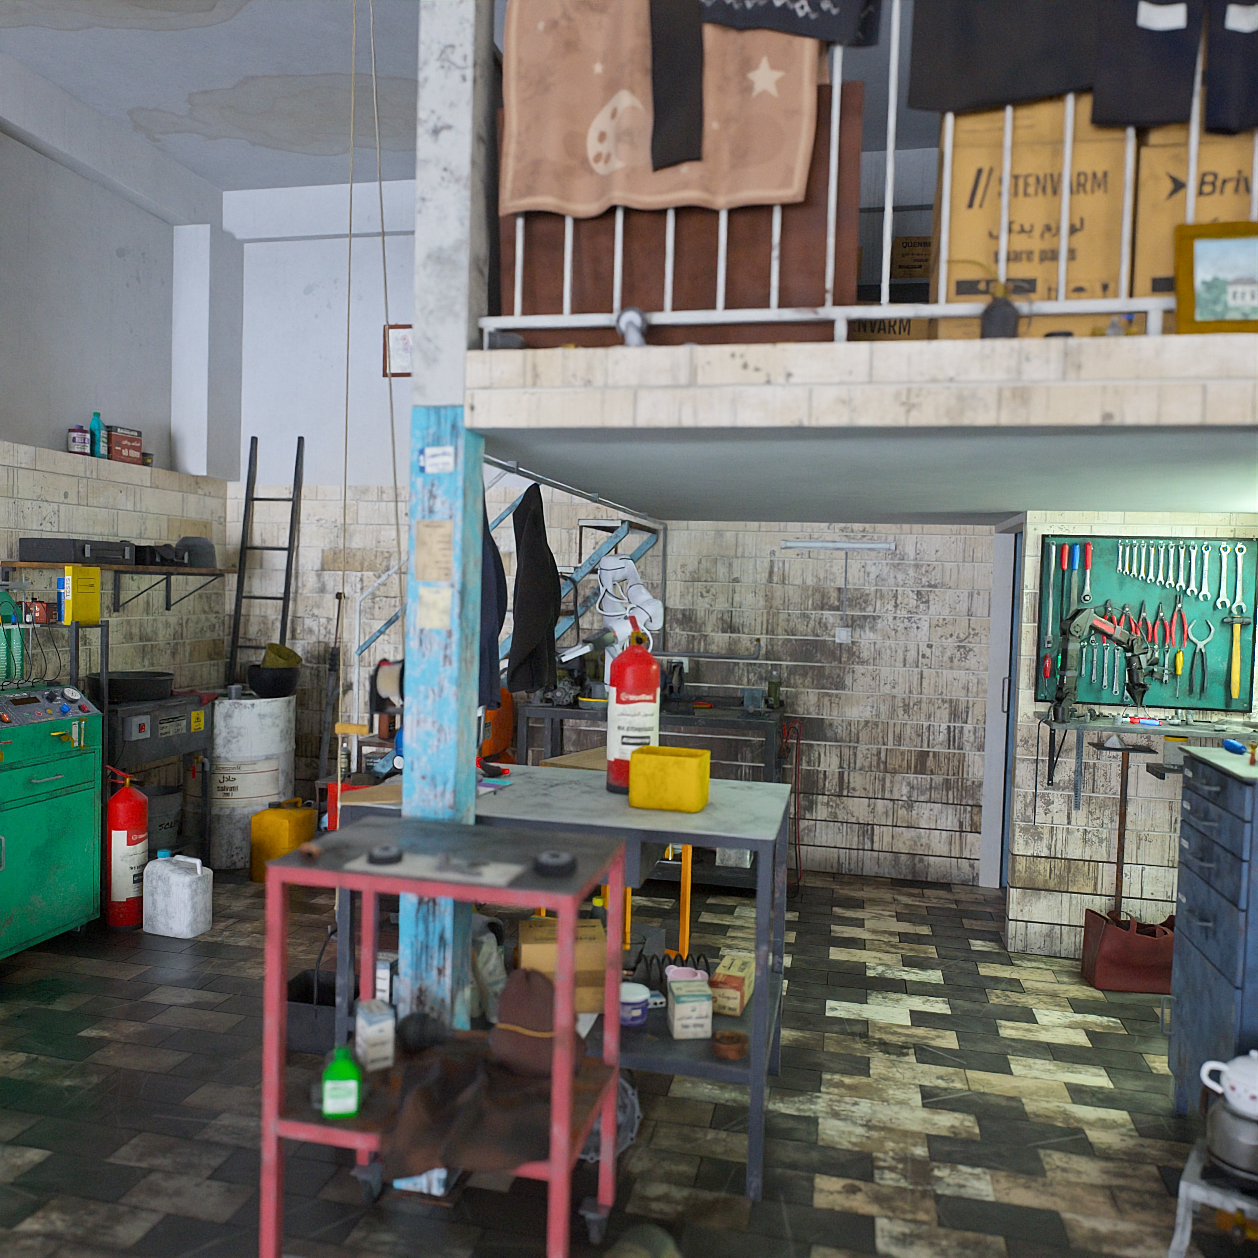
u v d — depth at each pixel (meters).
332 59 4.496
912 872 5.384
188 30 4.291
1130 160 2.161
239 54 4.477
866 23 2.320
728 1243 2.352
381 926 4.422
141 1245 2.282
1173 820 4.179
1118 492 3.448
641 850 2.596
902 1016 3.645
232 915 4.506
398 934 4.329
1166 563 4.138
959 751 5.314
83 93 4.888
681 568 5.606
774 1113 2.942
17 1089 2.948
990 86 2.187
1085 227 2.224
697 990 2.699
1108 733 4.223
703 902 4.898
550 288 2.521
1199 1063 2.775
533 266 2.521
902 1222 2.450
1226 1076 2.339
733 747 5.572
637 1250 1.797
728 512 4.882
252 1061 3.161
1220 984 2.645
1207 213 2.170
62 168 5.046
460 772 2.484
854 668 5.418
